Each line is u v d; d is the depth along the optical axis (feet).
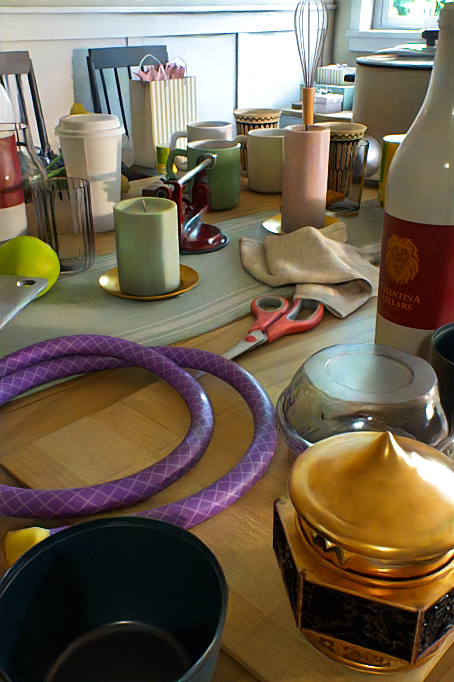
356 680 1.031
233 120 11.117
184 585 1.087
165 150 8.365
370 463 0.994
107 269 2.664
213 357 1.814
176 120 8.821
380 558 0.925
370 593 0.954
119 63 9.065
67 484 1.450
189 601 1.084
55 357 1.863
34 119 8.797
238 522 1.340
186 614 1.091
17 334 2.142
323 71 11.398
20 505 1.330
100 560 1.107
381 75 4.184
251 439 1.595
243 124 4.025
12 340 2.104
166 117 8.676
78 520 1.349
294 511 1.106
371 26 11.724
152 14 9.436
